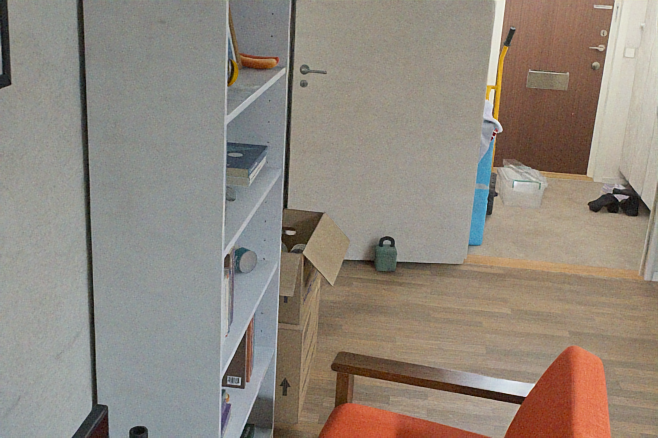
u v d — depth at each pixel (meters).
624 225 5.579
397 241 4.658
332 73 4.343
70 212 1.818
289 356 3.031
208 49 1.740
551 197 6.092
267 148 2.554
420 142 4.479
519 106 6.575
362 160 4.500
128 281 1.932
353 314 4.041
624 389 3.509
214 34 1.729
